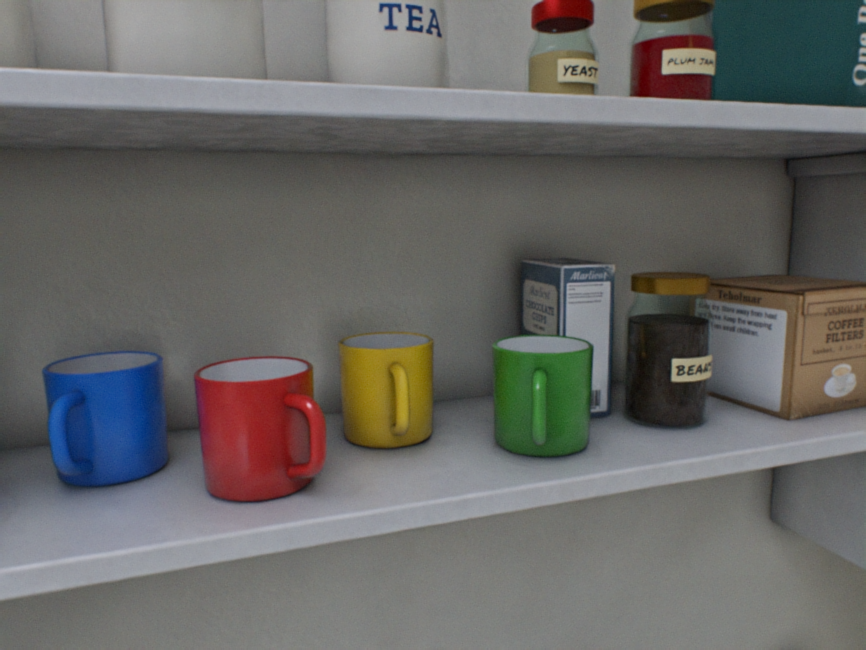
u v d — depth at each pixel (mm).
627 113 472
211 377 508
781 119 517
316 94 402
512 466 531
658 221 780
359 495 481
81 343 601
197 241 620
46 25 555
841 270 782
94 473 497
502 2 679
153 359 553
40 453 579
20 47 432
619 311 782
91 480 498
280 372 533
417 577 750
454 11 664
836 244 786
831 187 787
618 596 848
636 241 775
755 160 812
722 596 907
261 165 627
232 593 683
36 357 591
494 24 679
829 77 593
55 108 362
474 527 764
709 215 802
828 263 798
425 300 702
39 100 356
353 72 491
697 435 597
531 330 695
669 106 482
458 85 677
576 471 519
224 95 385
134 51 434
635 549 845
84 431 491
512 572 790
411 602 752
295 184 640
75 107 363
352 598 728
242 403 455
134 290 609
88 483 499
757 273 840
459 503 477
